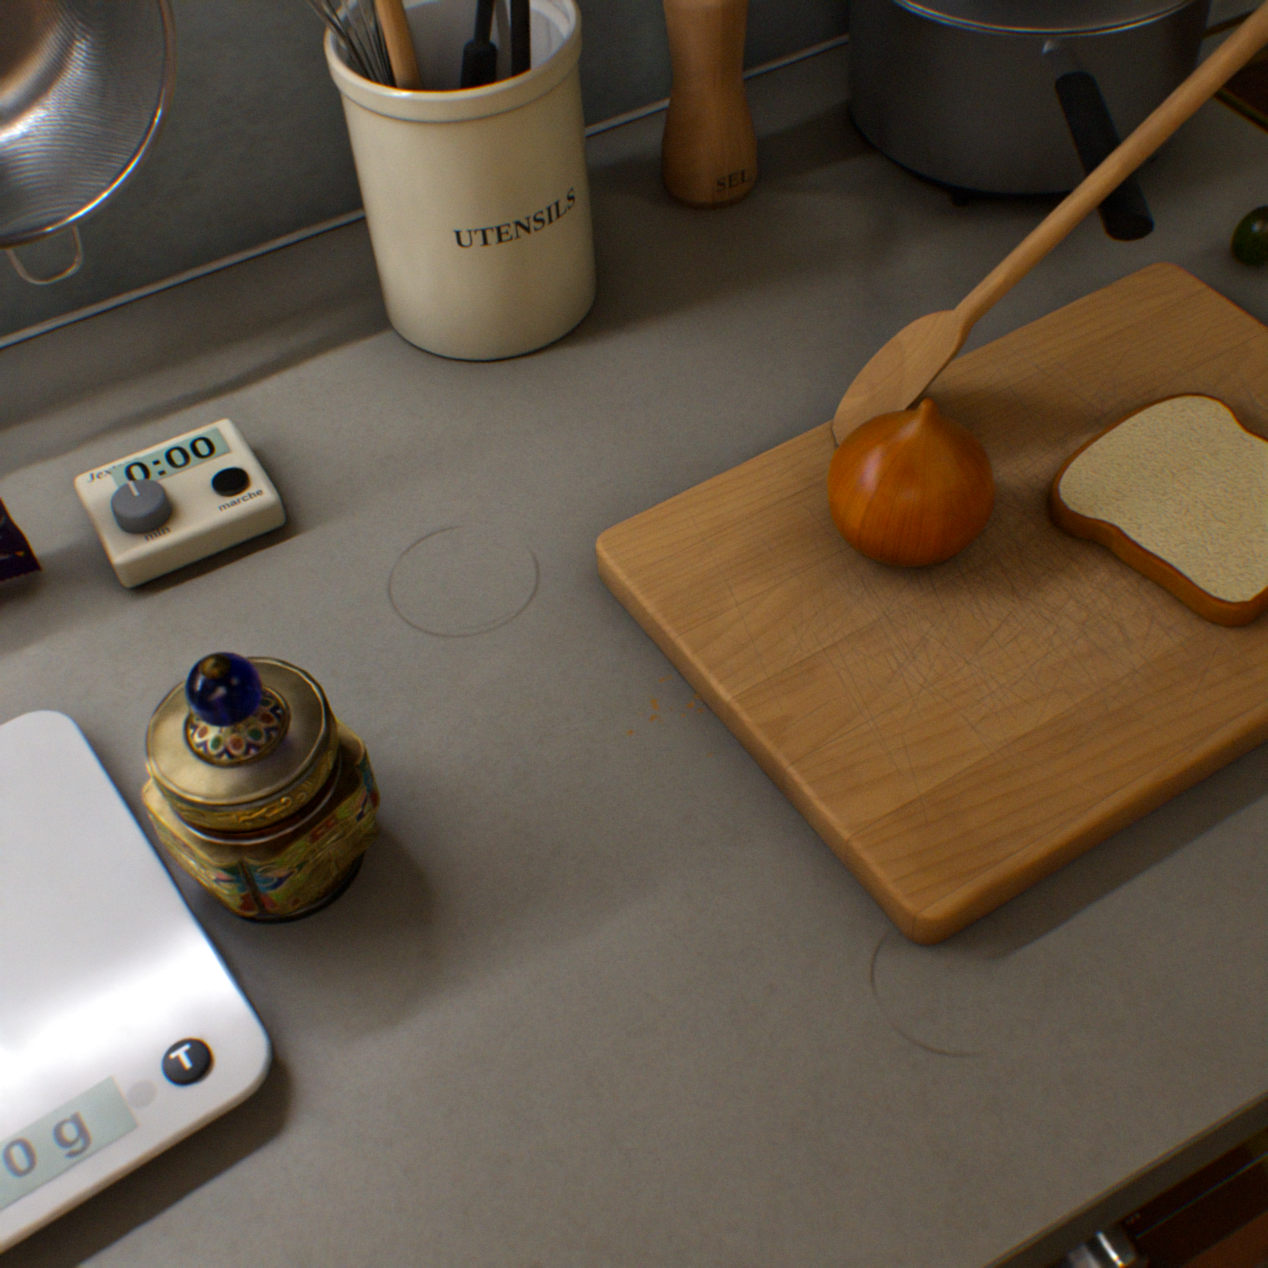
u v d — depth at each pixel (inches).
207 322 37.05
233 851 25.20
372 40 33.85
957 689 28.31
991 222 37.91
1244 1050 24.80
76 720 29.97
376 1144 24.55
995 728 27.74
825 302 36.40
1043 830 26.42
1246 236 35.53
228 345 36.50
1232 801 27.62
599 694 29.74
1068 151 36.36
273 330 36.75
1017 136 36.10
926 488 28.50
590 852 27.62
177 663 30.71
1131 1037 25.03
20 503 33.64
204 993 25.50
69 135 32.37
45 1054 24.98
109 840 27.40
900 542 28.89
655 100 41.36
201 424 34.89
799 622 29.44
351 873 27.41
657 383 34.98
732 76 36.74
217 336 36.72
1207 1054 24.79
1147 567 29.49
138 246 36.99
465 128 31.44
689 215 38.66
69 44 33.33
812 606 29.66
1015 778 27.08
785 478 31.76
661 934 26.56
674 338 35.88
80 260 31.97
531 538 32.29
